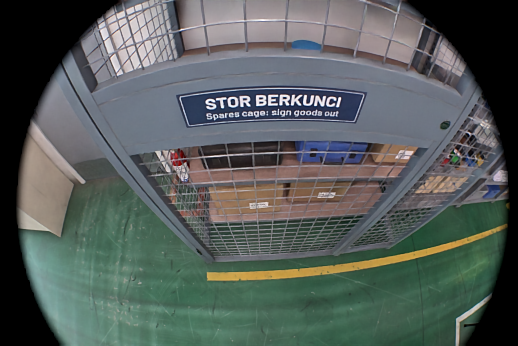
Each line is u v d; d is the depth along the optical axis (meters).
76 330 1.021
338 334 1.120
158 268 1.305
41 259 1.247
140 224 1.438
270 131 0.387
